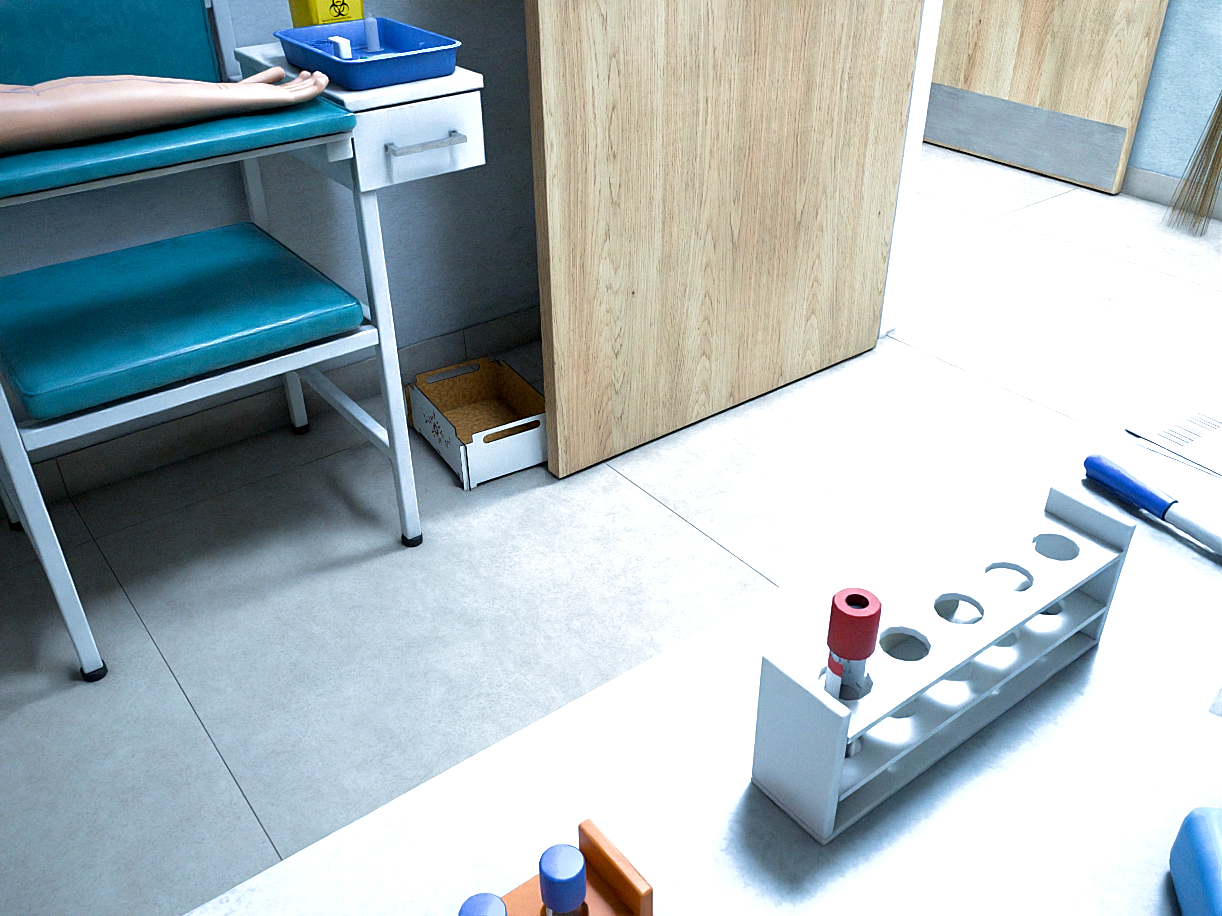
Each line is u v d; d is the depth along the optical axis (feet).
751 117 6.629
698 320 7.124
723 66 6.317
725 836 1.206
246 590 6.084
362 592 6.060
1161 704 1.369
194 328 5.165
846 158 7.330
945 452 7.238
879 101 7.286
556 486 6.938
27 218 6.066
